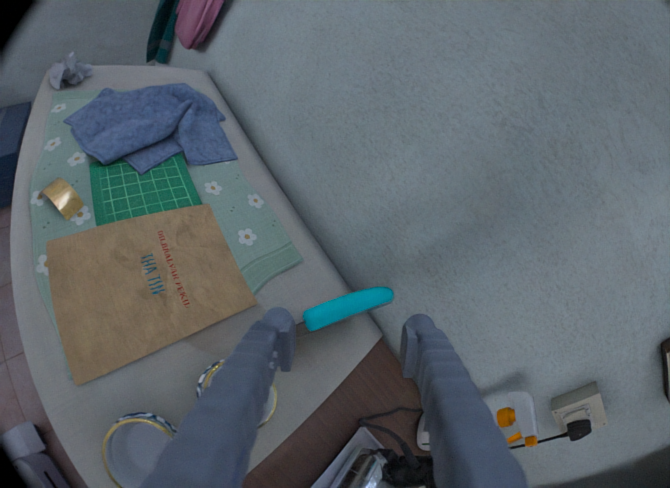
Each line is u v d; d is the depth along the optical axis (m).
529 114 0.239
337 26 0.336
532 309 0.303
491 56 0.237
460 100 0.284
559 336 0.283
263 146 0.520
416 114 0.324
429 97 0.305
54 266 0.147
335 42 0.350
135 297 0.214
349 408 0.333
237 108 0.541
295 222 0.474
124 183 0.261
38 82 0.353
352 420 0.323
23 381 0.235
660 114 0.119
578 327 0.263
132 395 0.161
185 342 0.236
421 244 0.381
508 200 0.290
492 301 0.338
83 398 0.118
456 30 0.246
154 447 0.141
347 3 0.309
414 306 0.419
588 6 0.122
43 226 0.147
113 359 0.163
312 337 0.358
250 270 0.350
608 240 0.216
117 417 0.135
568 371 0.280
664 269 0.162
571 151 0.221
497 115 0.263
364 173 0.401
